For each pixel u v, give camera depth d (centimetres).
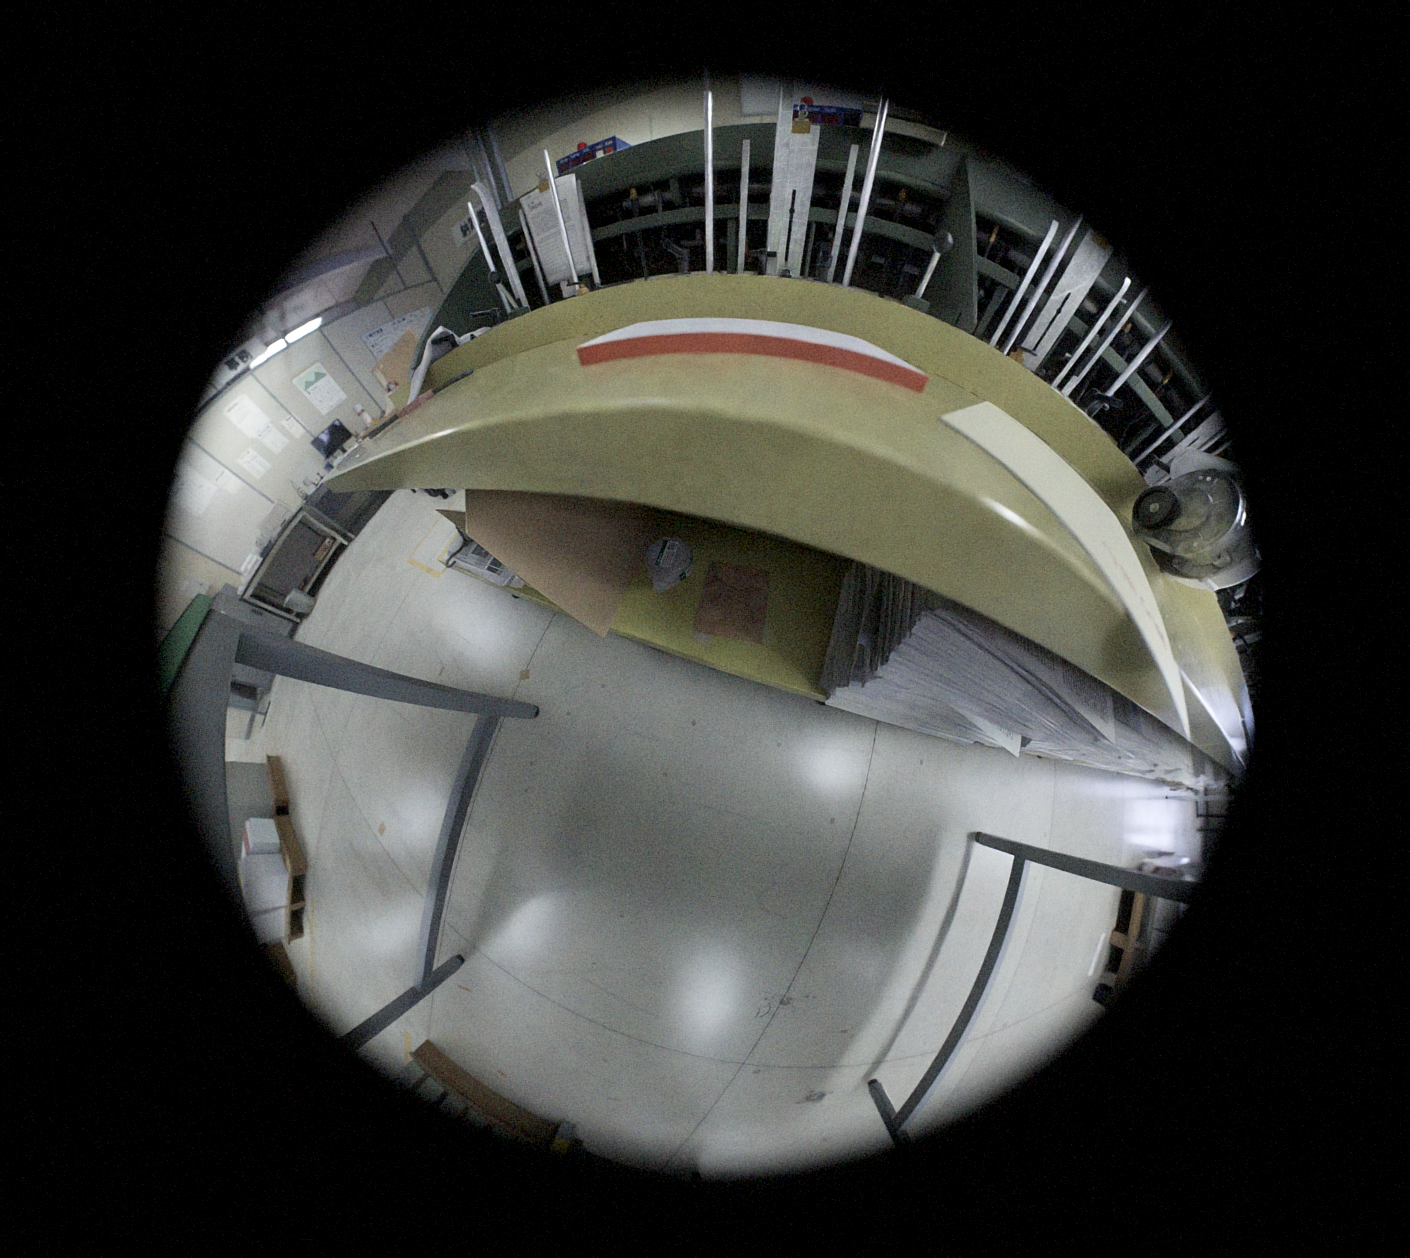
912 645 25.1
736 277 14.6
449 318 25.5
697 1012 32.0
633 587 58.2
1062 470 9.1
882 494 6.7
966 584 7.9
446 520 122.6
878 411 6.8
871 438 5.6
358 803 48.7
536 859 54.3
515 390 9.7
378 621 90.8
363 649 82.9
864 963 37.0
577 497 38.2
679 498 10.2
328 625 90.8
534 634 86.7
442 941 31.7
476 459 10.3
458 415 9.6
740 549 62.5
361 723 65.5
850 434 5.7
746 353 10.0
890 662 28.8
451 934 34.4
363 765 57.2
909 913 43.2
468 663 81.5
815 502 8.1
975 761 63.1
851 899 48.9
